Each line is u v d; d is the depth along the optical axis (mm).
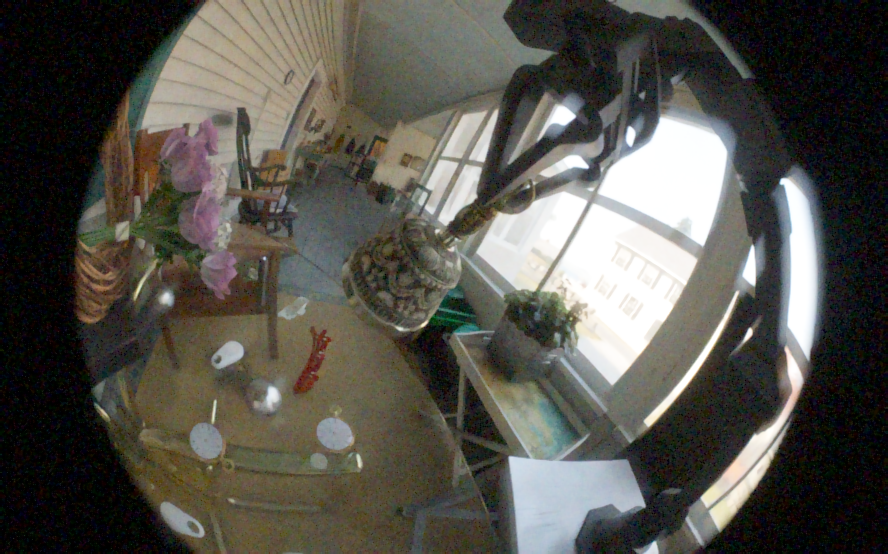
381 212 4696
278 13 415
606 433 679
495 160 105
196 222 136
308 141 3761
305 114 2755
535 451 586
